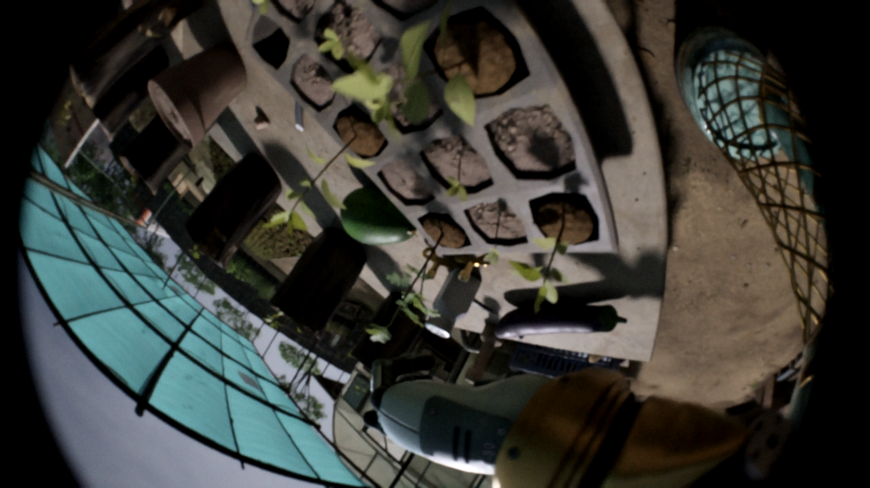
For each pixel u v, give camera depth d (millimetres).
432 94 129
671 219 758
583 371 72
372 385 139
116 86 133
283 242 3940
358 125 167
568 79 116
